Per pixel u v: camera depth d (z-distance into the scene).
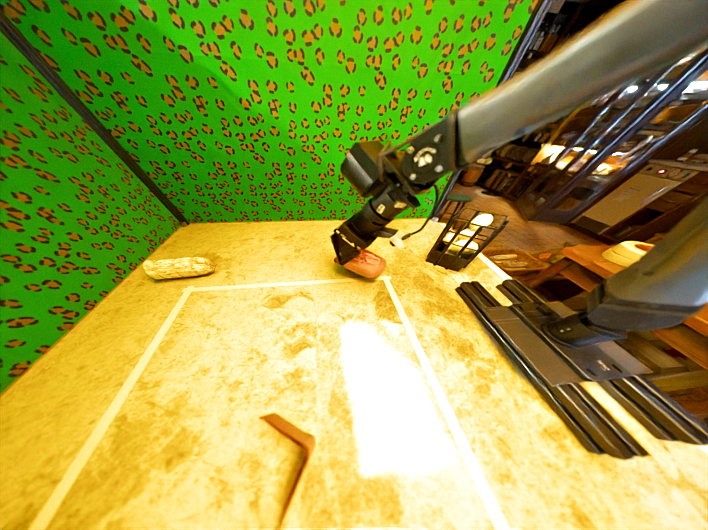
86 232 0.387
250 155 0.509
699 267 0.164
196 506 0.200
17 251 0.297
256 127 0.459
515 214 2.885
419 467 0.227
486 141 0.173
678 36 0.104
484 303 0.380
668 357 0.824
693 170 1.690
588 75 0.125
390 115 0.466
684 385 0.878
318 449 0.236
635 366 0.286
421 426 0.257
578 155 2.189
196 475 0.216
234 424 0.252
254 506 0.201
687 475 0.230
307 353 0.329
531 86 0.140
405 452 0.237
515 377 0.310
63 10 0.304
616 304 0.218
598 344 0.312
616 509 0.208
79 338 0.336
